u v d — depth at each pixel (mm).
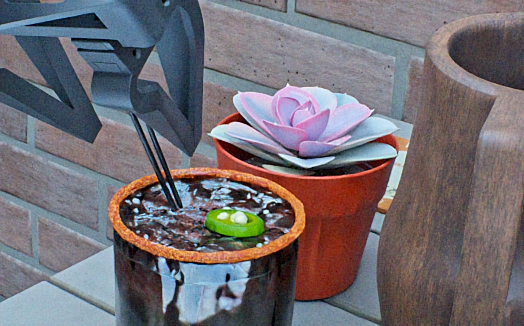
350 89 930
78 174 1179
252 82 995
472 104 464
